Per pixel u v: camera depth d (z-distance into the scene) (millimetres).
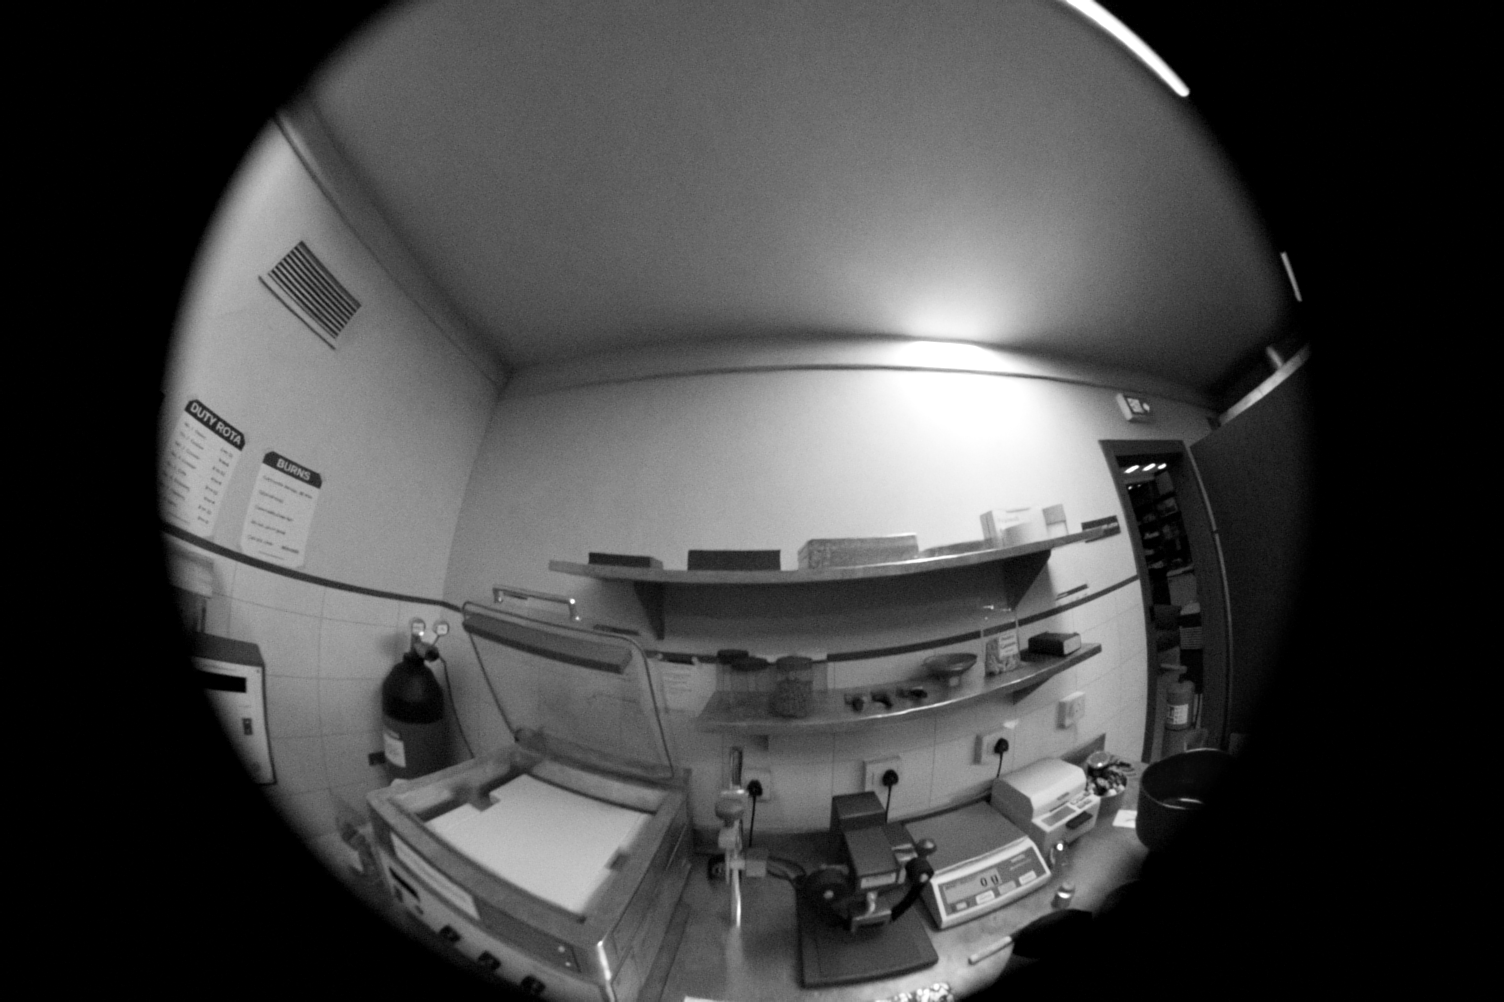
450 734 597
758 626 767
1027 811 253
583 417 1131
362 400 564
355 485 543
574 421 1128
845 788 529
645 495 964
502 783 380
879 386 1062
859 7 190
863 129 486
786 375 1118
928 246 780
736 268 935
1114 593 592
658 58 330
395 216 477
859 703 500
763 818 508
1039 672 415
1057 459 856
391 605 609
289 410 303
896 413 1007
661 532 907
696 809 531
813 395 1068
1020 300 878
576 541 915
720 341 1229
